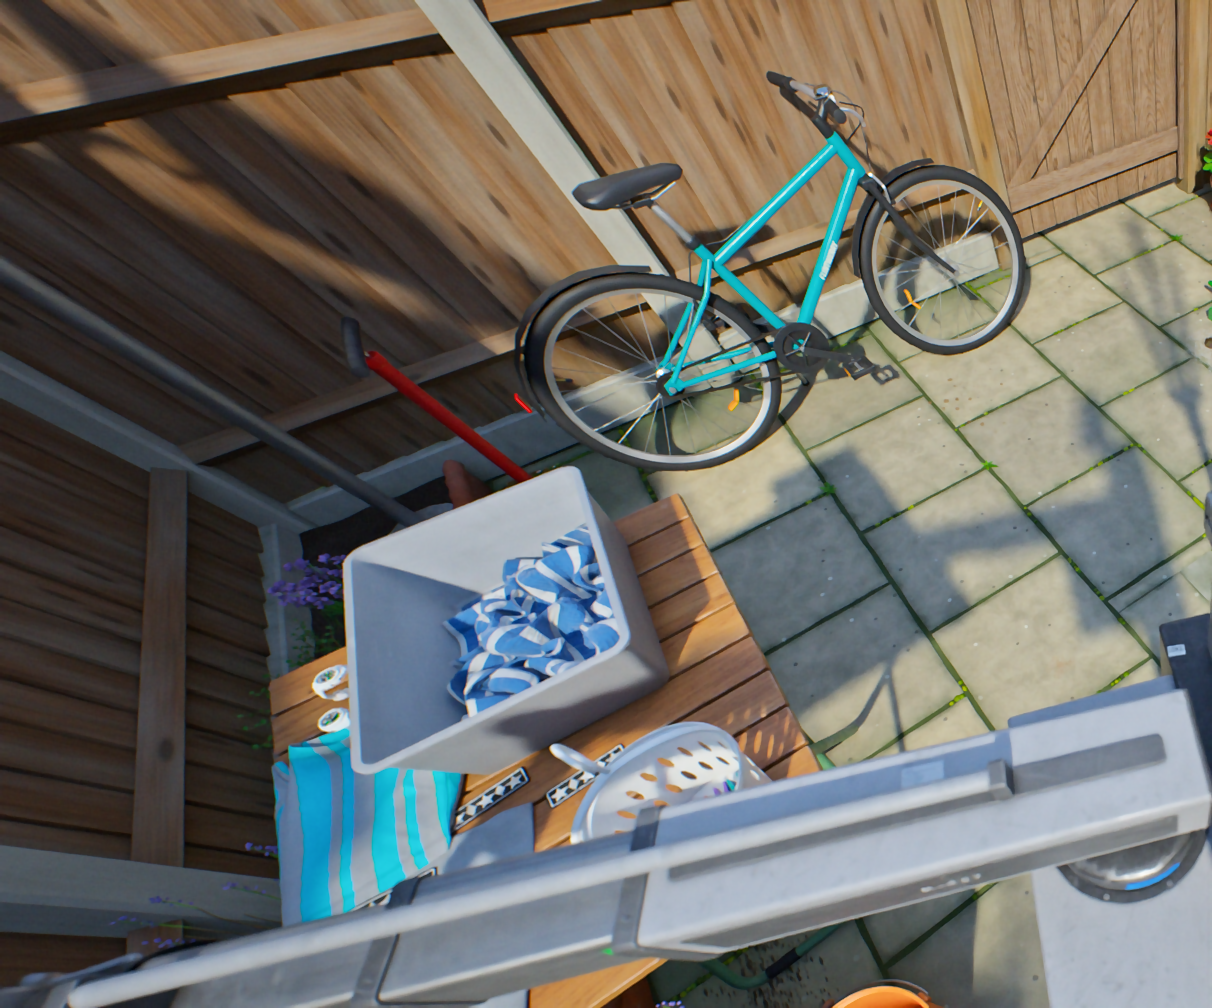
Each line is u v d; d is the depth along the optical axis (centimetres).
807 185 212.0
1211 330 252.4
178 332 152.1
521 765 86.6
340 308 165.5
